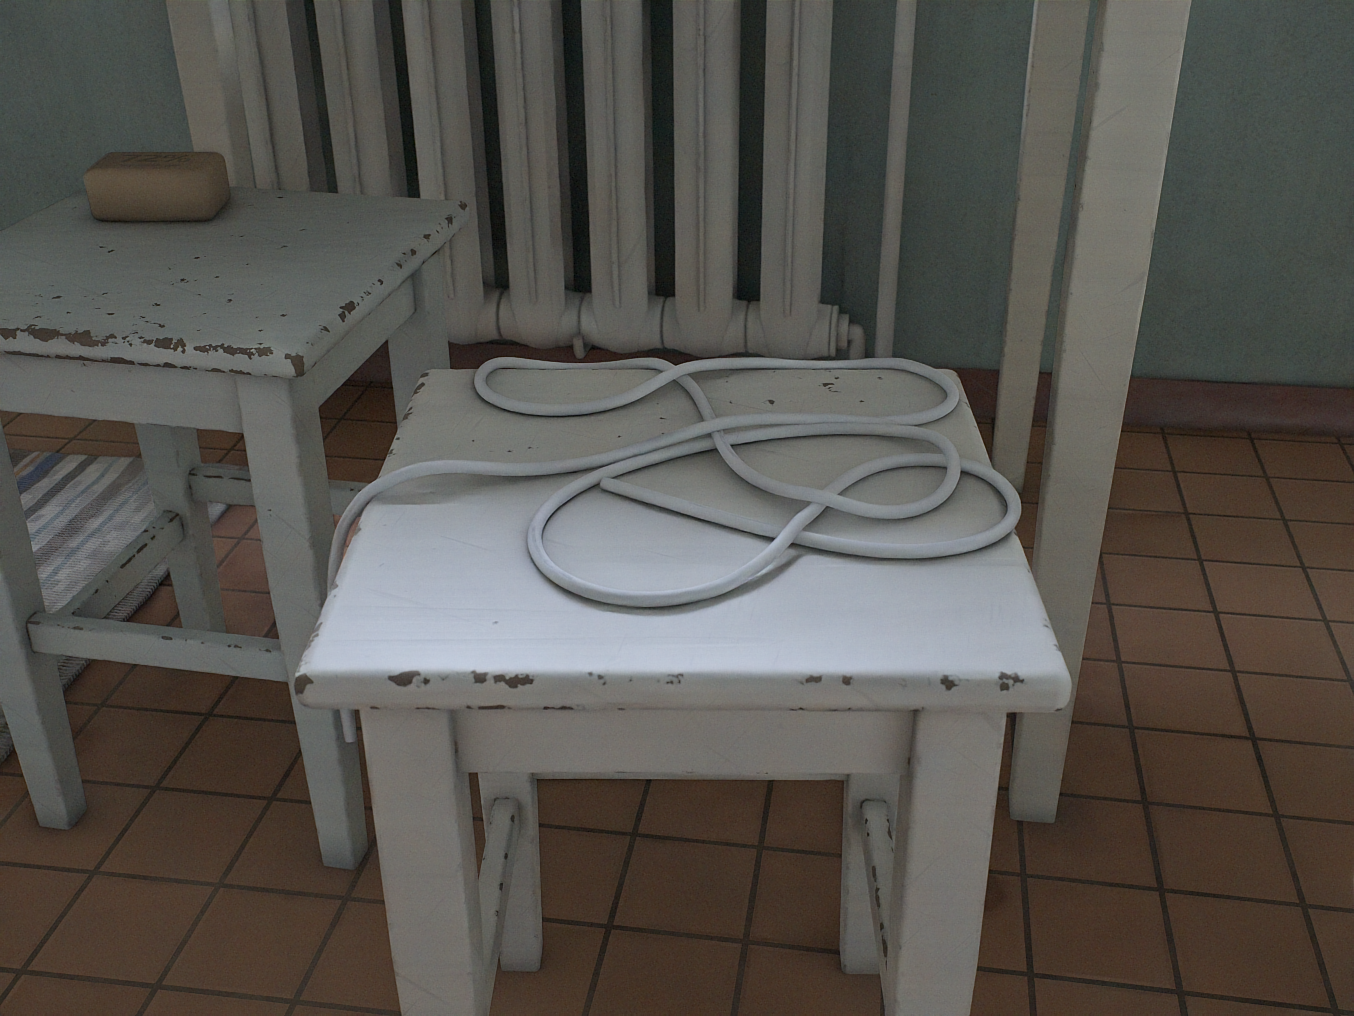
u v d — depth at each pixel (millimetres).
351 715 786
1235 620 1434
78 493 1665
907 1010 718
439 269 1179
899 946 700
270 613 1458
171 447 1279
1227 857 1146
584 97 1749
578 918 1092
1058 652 618
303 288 999
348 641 626
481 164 1751
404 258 1058
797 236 1666
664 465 767
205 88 1583
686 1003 1021
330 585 751
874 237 1775
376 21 1684
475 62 1697
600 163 1663
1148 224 937
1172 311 1761
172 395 973
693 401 836
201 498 1311
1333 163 1655
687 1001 1023
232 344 915
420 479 755
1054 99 1451
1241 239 1709
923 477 753
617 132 1642
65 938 1082
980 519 714
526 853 993
